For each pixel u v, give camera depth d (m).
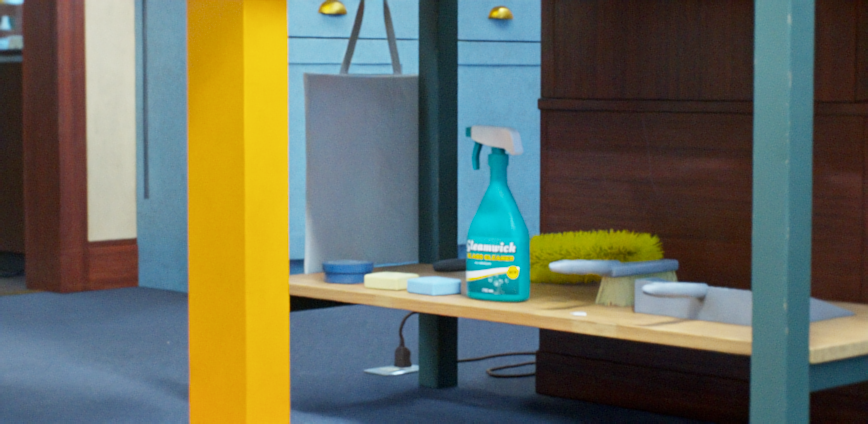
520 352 3.845
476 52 5.347
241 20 2.486
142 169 5.057
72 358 3.798
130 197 5.076
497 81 5.425
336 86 3.326
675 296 2.584
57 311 4.555
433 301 2.869
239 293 2.513
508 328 4.253
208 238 2.535
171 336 4.119
